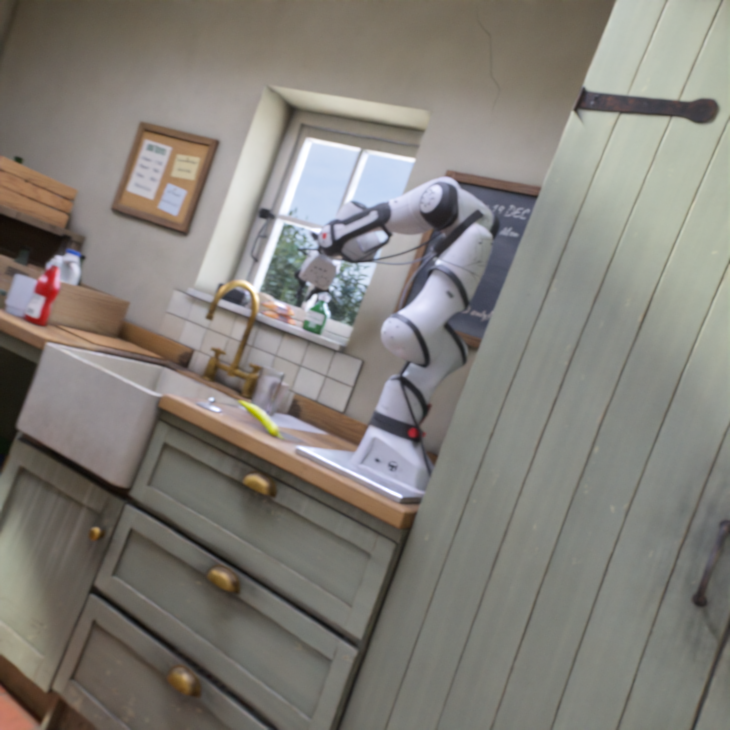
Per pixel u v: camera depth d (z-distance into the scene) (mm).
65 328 2415
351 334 2265
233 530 1703
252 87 2637
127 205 2852
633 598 1277
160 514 1839
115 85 3003
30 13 3338
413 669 1448
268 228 2746
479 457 1447
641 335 1336
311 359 2316
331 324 2534
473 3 2239
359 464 1665
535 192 2020
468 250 1642
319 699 1516
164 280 2707
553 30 2096
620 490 1312
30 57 3297
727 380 1260
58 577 1953
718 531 1232
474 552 1423
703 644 1220
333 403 2247
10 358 2822
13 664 2034
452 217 1662
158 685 1734
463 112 2195
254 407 1826
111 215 2903
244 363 2448
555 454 1376
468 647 1401
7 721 1905
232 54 2709
